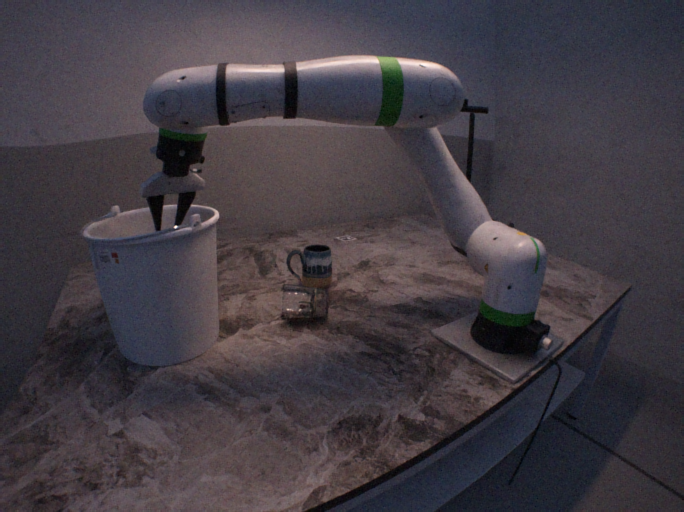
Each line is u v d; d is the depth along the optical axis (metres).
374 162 1.942
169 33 1.185
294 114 0.536
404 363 0.727
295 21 1.452
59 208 1.165
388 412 0.586
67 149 1.118
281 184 1.698
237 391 0.625
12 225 1.076
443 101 0.533
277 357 0.738
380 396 0.628
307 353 0.757
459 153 2.279
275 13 1.389
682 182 1.418
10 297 1.133
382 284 1.123
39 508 0.352
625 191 1.660
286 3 1.394
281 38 1.452
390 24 1.712
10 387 1.216
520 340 0.718
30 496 0.364
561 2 1.711
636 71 1.491
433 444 0.510
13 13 0.932
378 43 1.717
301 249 1.441
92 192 1.232
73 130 1.109
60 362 0.625
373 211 2.038
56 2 0.967
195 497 0.390
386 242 1.561
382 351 0.770
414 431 0.540
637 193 1.601
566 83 1.823
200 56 1.295
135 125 1.251
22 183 1.058
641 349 1.678
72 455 0.417
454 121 2.173
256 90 0.492
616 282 1.150
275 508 0.392
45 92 1.016
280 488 0.426
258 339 0.802
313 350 0.769
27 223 1.104
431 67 0.524
